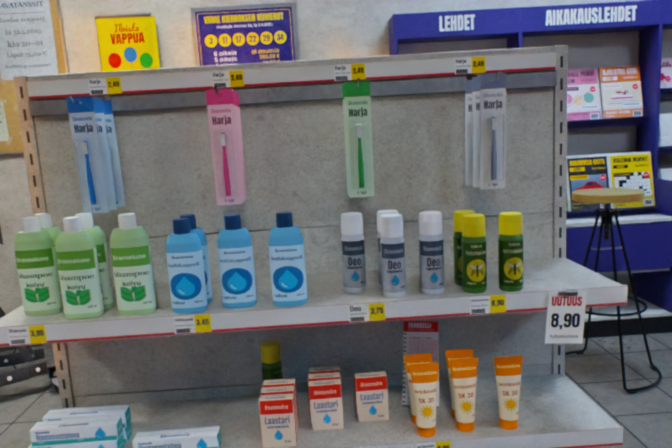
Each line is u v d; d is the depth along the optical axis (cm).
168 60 311.6
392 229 114.6
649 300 321.2
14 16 304.7
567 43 314.4
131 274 114.4
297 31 311.0
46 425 121.5
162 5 306.9
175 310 115.2
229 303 116.4
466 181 134.7
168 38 309.7
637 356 279.6
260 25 308.5
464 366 121.8
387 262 116.0
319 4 309.0
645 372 261.6
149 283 115.7
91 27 307.7
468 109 131.2
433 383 120.7
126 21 304.8
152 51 307.6
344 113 124.5
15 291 330.4
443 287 118.0
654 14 295.4
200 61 310.7
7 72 309.3
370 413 129.2
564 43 314.4
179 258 113.0
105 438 120.8
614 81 312.6
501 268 116.8
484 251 115.7
